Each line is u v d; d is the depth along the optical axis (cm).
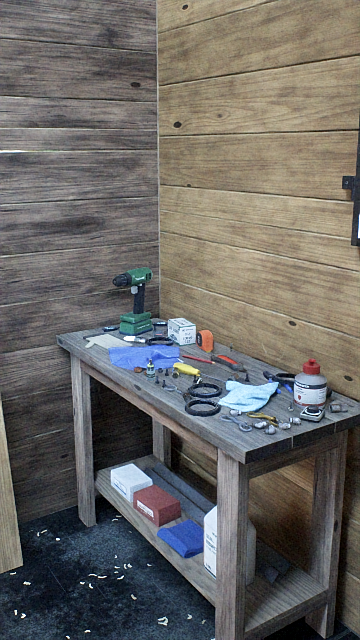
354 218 169.1
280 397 181.9
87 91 233.4
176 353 220.6
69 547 240.7
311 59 179.9
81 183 240.1
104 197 246.6
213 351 223.0
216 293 236.8
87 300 252.3
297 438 158.8
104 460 273.6
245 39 202.0
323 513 187.5
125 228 254.6
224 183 222.0
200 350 224.2
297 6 181.5
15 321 237.5
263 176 204.3
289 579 194.5
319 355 194.7
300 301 198.2
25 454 251.8
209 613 206.4
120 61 238.0
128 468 249.3
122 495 241.8
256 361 212.5
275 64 192.3
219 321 236.8
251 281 217.3
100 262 251.7
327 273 186.8
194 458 266.6
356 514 191.2
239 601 169.3
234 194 218.2
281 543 224.5
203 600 212.3
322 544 189.9
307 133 185.5
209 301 240.4
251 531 187.5
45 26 220.1
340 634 197.6
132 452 281.0
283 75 190.2
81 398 238.8
